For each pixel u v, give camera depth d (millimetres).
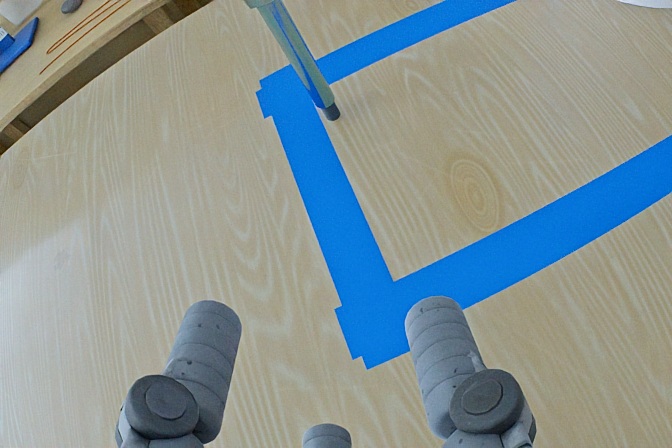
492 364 262
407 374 277
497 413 81
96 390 343
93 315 377
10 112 771
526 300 271
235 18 487
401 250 312
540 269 276
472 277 289
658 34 312
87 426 331
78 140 496
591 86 315
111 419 327
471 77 353
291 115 394
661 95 291
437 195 320
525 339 261
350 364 291
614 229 268
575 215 281
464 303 284
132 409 80
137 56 526
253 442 287
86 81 1239
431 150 337
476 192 312
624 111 297
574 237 276
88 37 754
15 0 926
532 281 275
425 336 111
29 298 418
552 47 340
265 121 401
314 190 354
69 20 840
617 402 224
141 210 407
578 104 312
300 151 374
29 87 770
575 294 261
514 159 312
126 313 365
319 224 340
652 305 239
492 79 346
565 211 285
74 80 1217
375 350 289
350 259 321
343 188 347
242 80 435
